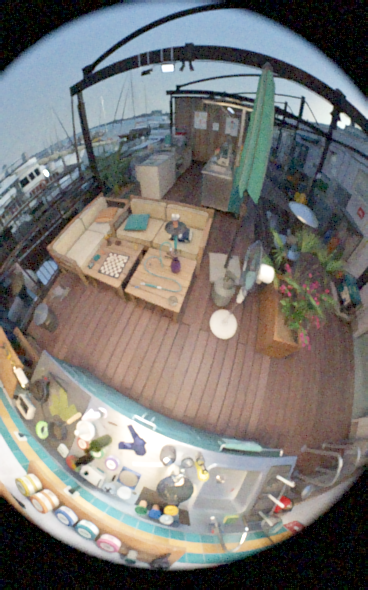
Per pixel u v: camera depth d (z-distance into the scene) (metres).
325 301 1.019
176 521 0.305
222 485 0.570
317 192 3.608
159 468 0.577
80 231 2.479
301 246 1.318
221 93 2.990
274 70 0.483
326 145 2.344
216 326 1.963
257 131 0.889
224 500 0.465
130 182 3.376
